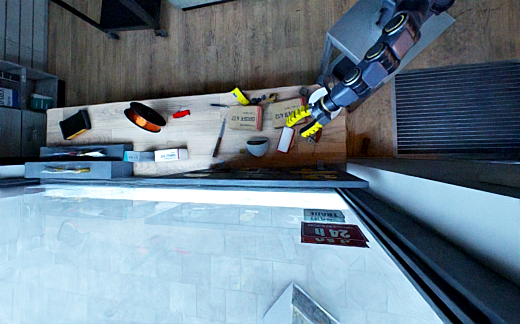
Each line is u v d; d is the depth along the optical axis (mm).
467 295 175
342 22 912
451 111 1358
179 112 1093
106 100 2053
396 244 289
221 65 1767
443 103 1370
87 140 1259
